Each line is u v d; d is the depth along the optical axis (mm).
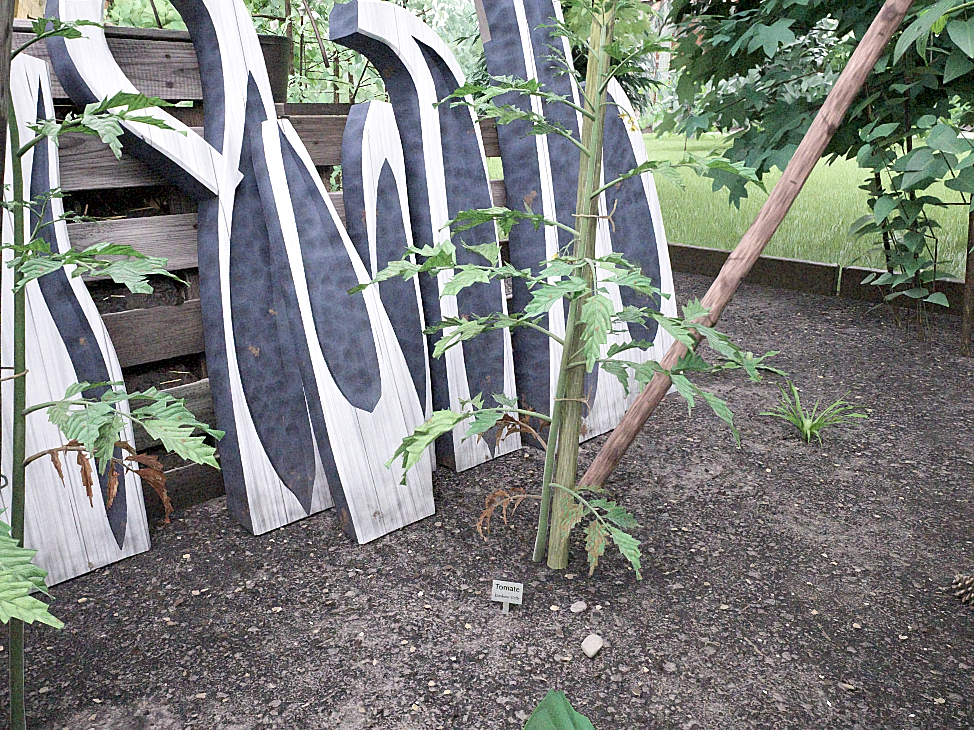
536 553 1311
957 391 2101
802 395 2067
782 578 1261
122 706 998
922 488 1566
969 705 996
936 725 963
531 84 1051
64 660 1083
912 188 2328
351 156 1462
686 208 5810
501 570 1291
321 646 1107
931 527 1416
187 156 1309
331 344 1386
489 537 1389
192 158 1315
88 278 1345
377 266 1484
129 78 1357
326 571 1290
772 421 1903
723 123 2447
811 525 1424
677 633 1130
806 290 3241
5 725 966
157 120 781
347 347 1405
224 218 1349
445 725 963
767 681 1035
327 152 1490
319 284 1386
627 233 1935
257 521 1392
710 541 1369
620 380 1106
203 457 804
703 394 1128
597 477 1555
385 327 1439
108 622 1163
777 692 1016
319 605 1202
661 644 1106
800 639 1116
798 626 1144
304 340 1347
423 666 1065
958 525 1423
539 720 233
